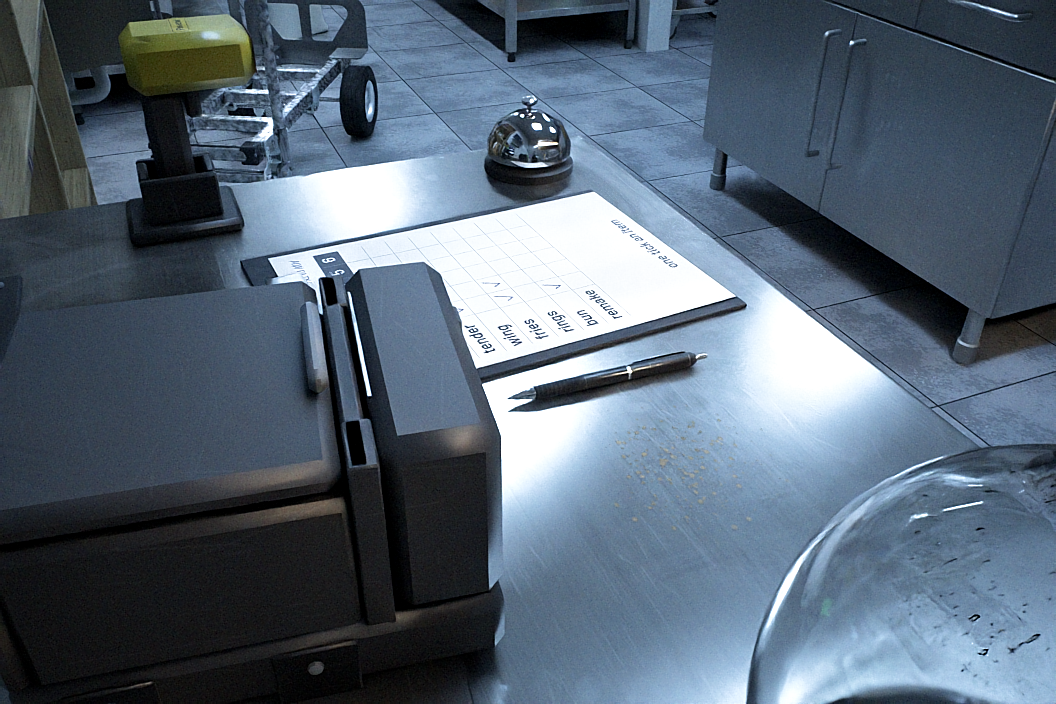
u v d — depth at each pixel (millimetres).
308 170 3184
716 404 586
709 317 674
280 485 337
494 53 4380
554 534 489
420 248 752
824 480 527
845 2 2307
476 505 366
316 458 342
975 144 2031
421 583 381
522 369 616
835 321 2389
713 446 551
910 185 2233
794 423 570
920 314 2422
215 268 729
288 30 4498
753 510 506
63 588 335
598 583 461
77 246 758
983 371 2205
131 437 351
